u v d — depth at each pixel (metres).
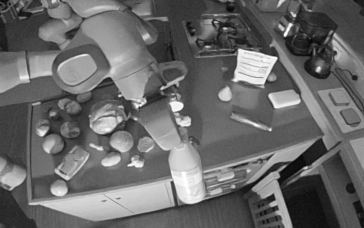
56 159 0.949
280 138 1.037
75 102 1.069
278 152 1.057
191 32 1.512
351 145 0.907
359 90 1.162
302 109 1.145
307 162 1.876
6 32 3.275
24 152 1.909
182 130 0.488
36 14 3.581
